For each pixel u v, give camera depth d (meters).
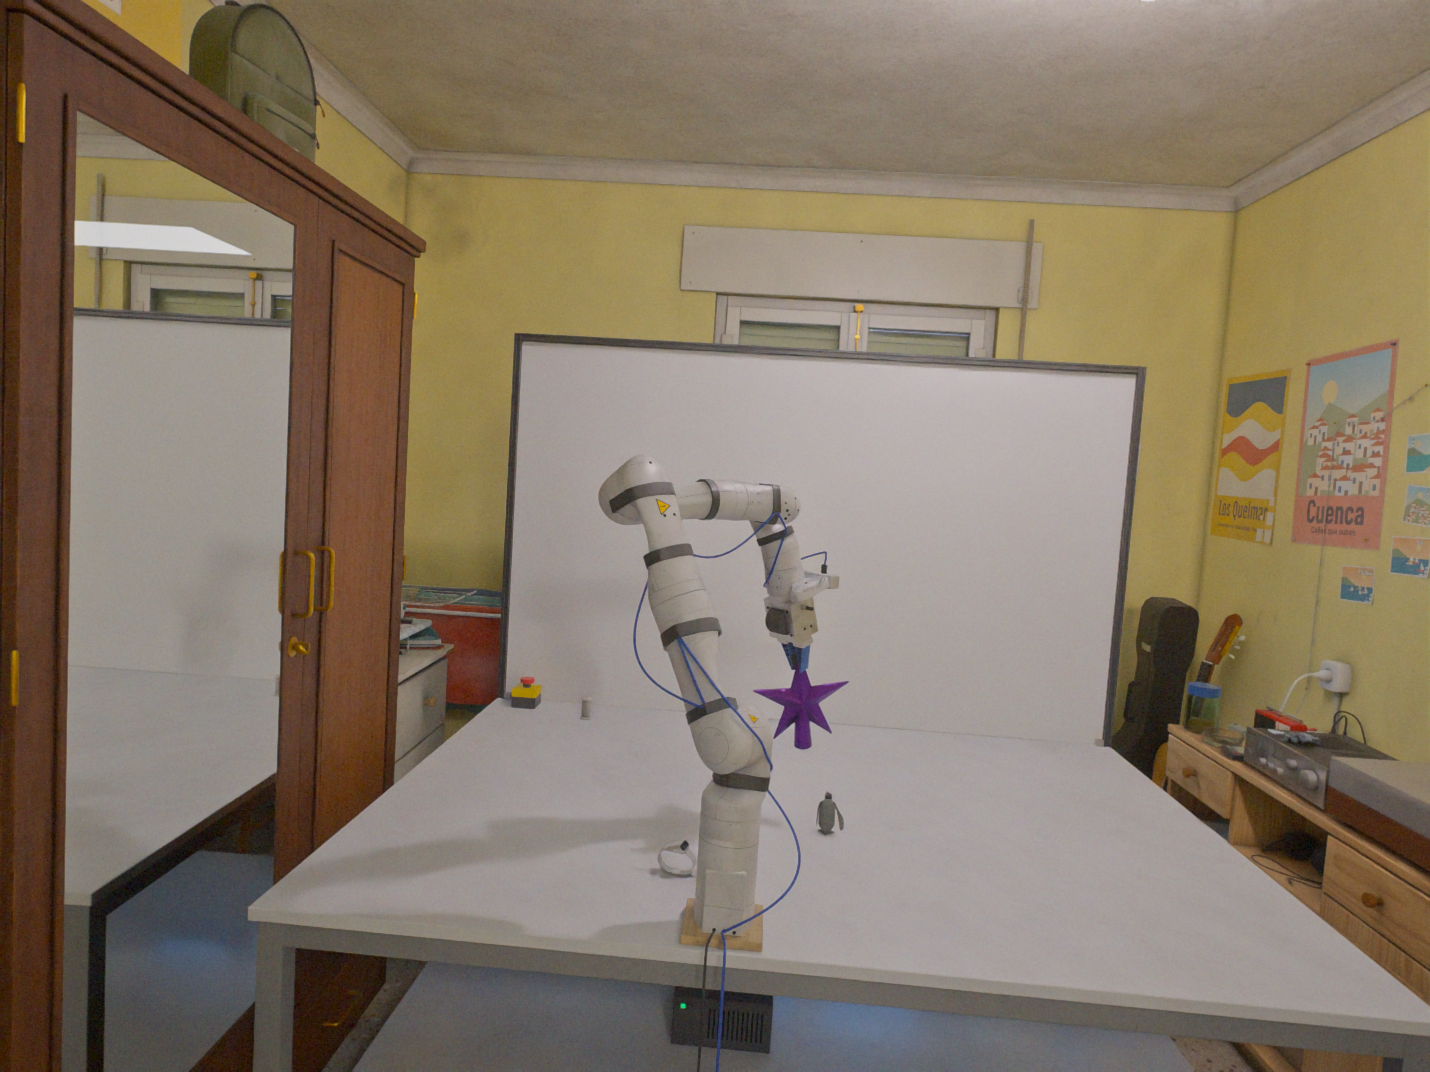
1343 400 2.773
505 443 3.690
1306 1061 2.079
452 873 1.544
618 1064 1.860
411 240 2.133
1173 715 3.306
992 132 3.027
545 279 3.639
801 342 3.727
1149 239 3.510
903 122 2.989
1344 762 2.185
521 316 3.654
